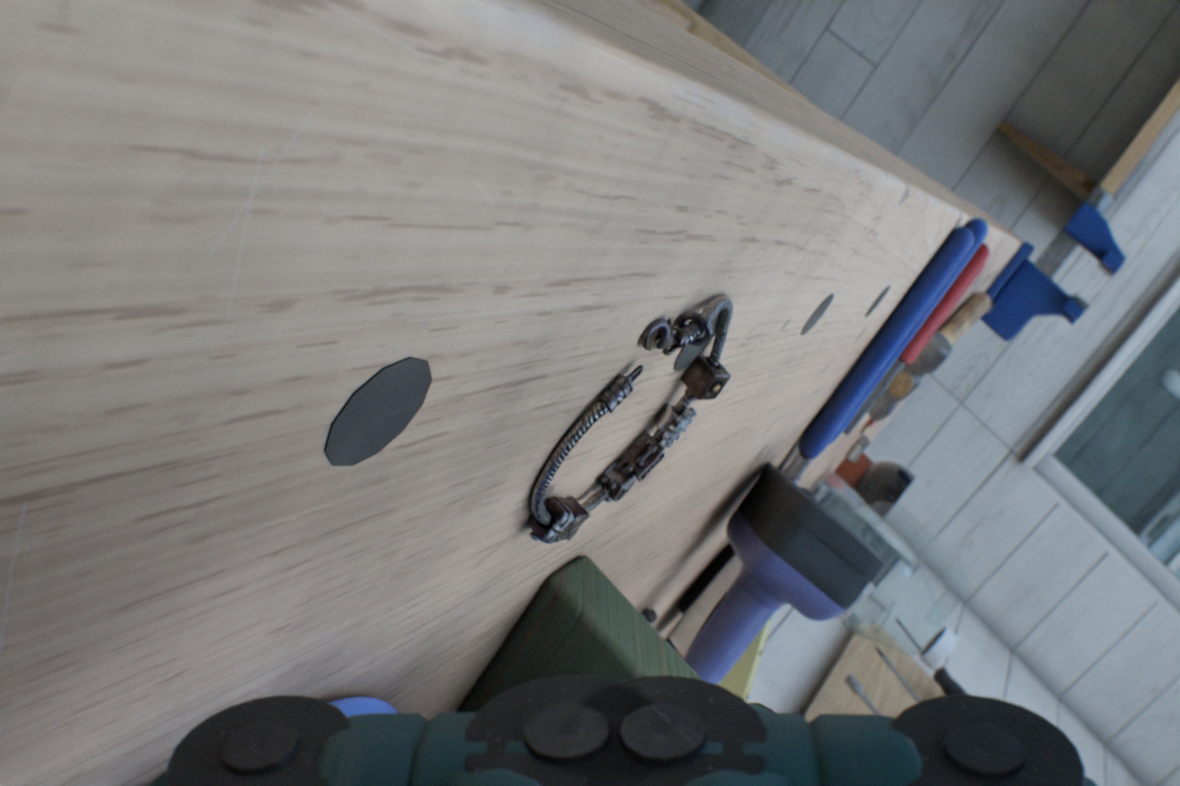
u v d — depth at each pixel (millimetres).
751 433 402
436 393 135
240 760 71
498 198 111
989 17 1711
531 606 283
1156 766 1725
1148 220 1618
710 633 506
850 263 316
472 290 122
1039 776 64
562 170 119
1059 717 1741
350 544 148
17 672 97
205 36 64
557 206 125
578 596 276
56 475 82
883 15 1815
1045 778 64
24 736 107
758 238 208
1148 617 1705
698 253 183
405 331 116
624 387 194
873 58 1839
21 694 101
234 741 73
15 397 72
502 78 96
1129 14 1578
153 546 103
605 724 73
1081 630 1777
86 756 124
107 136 63
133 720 128
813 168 205
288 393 105
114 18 57
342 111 81
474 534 195
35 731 109
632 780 67
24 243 63
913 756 67
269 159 78
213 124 70
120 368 80
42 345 71
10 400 72
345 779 69
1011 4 1685
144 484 94
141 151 66
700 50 192
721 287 212
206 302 84
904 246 387
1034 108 1695
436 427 143
